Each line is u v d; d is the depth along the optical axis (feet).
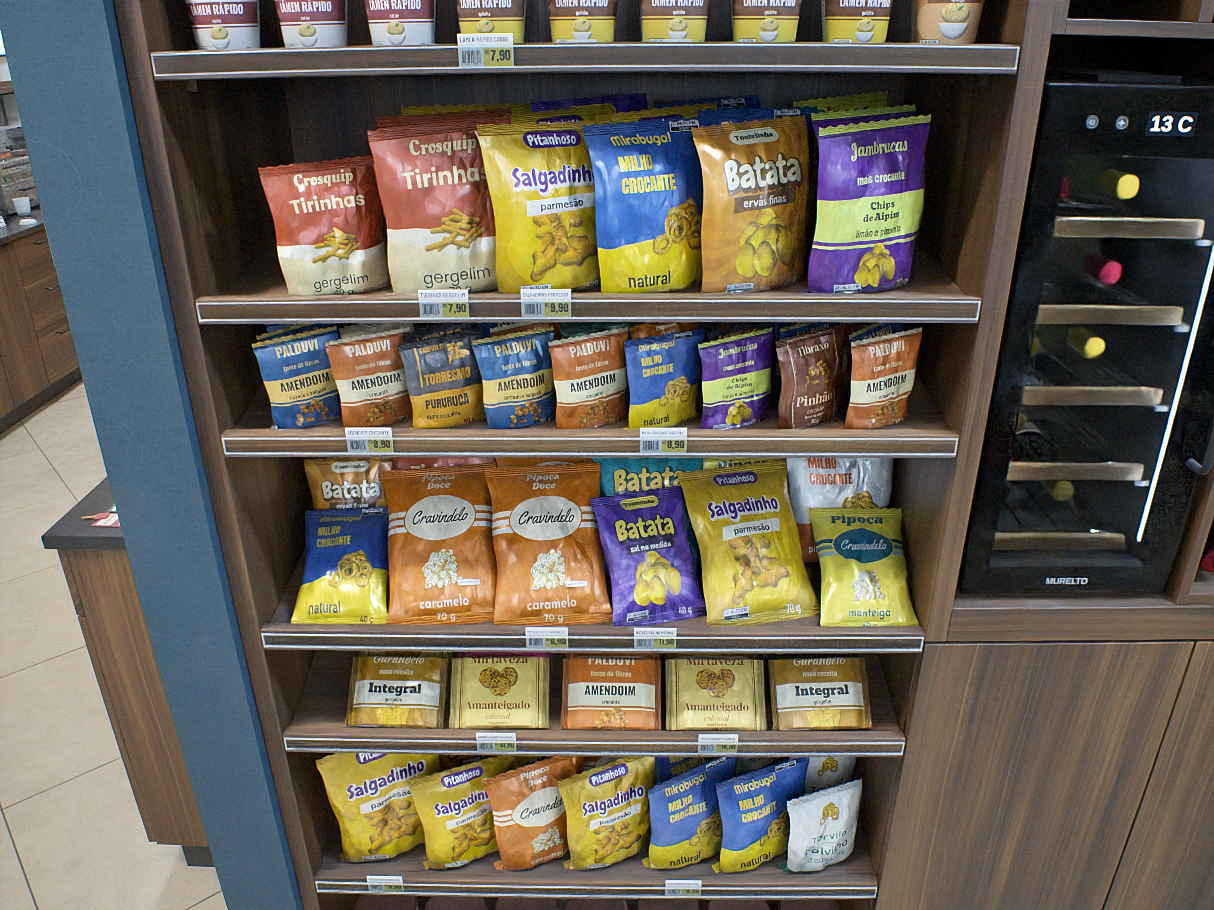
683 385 3.866
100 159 3.286
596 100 4.042
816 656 4.741
